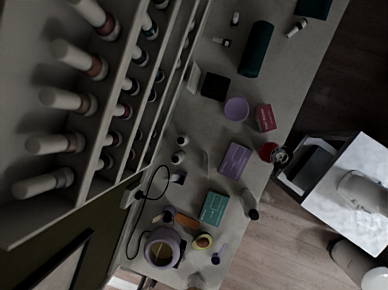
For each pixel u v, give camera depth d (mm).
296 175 1561
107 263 935
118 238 956
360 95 1687
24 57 216
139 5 270
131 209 933
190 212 1000
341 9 844
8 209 256
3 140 228
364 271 1464
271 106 911
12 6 190
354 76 1677
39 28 220
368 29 1633
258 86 908
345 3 841
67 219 443
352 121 1713
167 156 983
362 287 1456
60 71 267
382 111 1683
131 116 419
